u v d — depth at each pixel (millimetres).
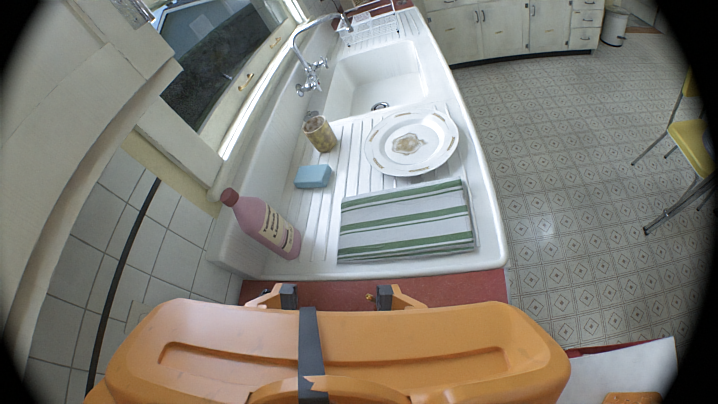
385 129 714
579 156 1255
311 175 712
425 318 112
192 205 531
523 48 1760
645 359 259
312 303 534
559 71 1668
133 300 353
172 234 470
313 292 548
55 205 110
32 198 85
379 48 1098
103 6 117
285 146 821
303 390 57
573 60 1661
